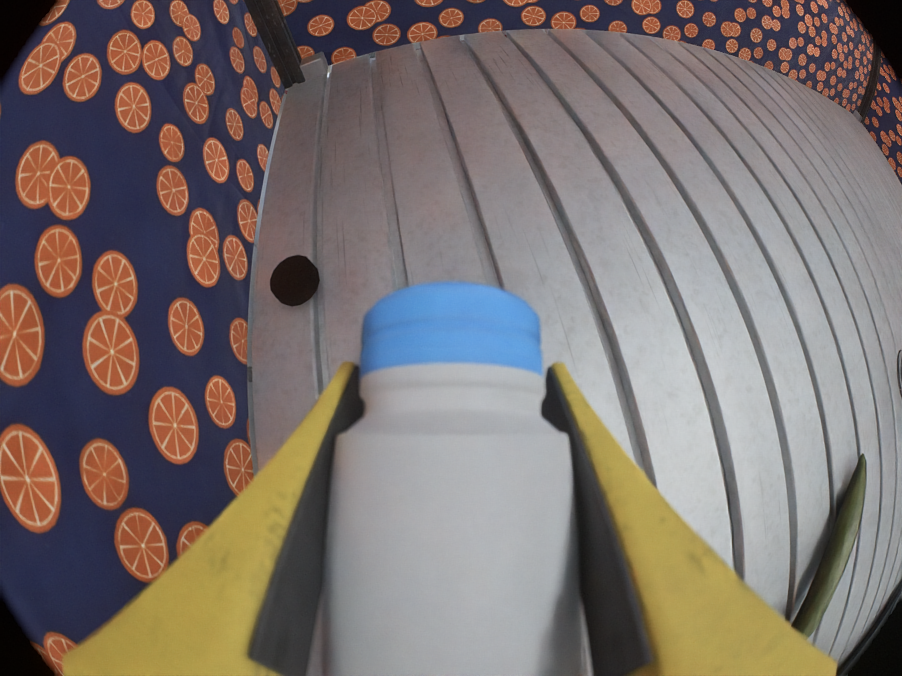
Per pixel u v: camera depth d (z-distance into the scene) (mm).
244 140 271
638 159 271
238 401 221
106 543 79
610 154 275
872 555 96
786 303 218
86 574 58
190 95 179
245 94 269
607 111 297
